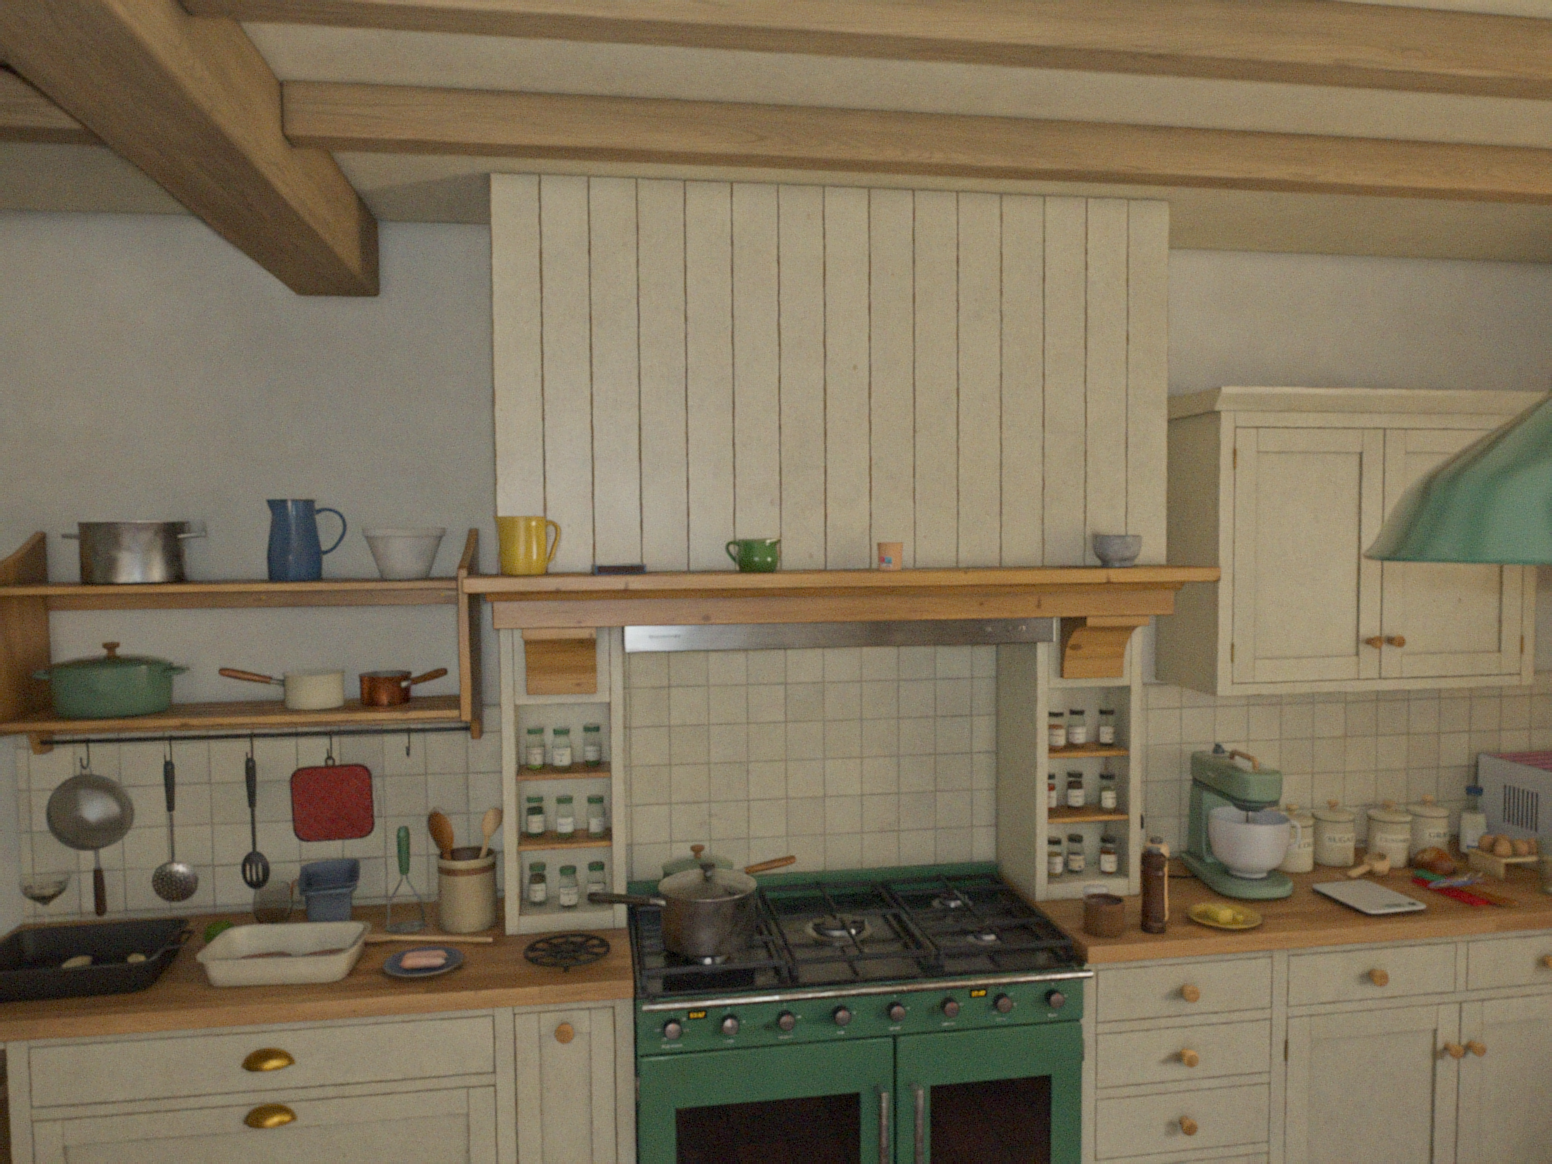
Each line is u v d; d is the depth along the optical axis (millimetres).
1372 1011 2736
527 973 2438
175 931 2577
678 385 2531
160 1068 2291
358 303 2829
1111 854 2937
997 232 2633
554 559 2506
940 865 3104
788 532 2588
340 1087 2351
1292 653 2937
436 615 2897
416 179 2494
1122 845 2951
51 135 1907
